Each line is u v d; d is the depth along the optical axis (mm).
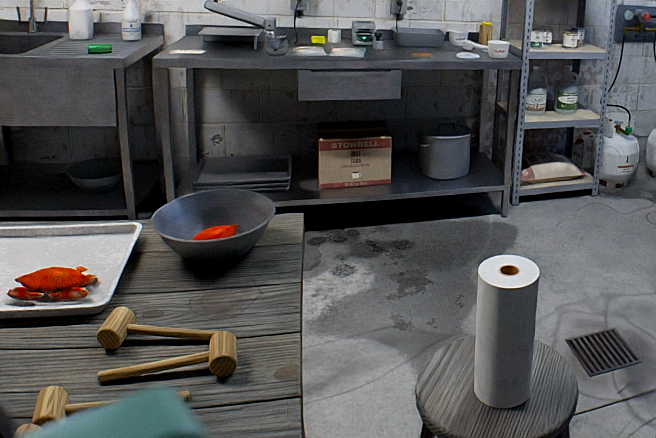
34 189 2076
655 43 3939
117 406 74
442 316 2064
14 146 2286
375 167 2737
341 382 1633
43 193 2063
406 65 2574
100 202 2105
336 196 2564
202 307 815
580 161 3829
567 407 1006
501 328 959
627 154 3475
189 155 2714
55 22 2303
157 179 2473
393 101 3181
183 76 2647
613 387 1769
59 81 1899
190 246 882
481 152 3404
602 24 3722
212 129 2752
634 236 2903
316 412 1489
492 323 961
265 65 2290
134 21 2362
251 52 2382
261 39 2619
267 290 896
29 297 701
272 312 840
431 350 1859
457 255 2534
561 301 2255
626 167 3487
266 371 707
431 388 1015
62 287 737
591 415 1632
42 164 2326
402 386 1662
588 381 1790
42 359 608
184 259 937
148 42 2339
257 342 762
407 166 3048
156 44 2453
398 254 2476
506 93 3494
